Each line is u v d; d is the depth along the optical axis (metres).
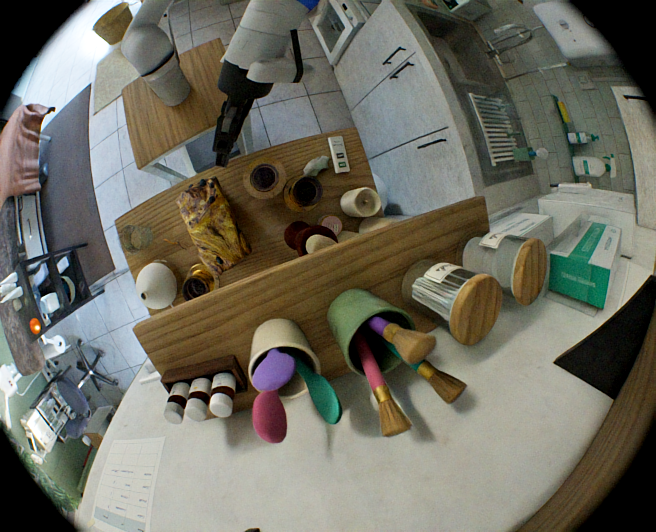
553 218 0.391
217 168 0.540
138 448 0.202
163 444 0.217
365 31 0.719
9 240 0.357
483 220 0.313
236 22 0.970
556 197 0.386
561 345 0.180
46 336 0.978
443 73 0.576
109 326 1.227
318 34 1.026
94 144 0.918
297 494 0.149
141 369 0.453
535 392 0.154
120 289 1.219
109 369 1.267
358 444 0.195
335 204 0.641
